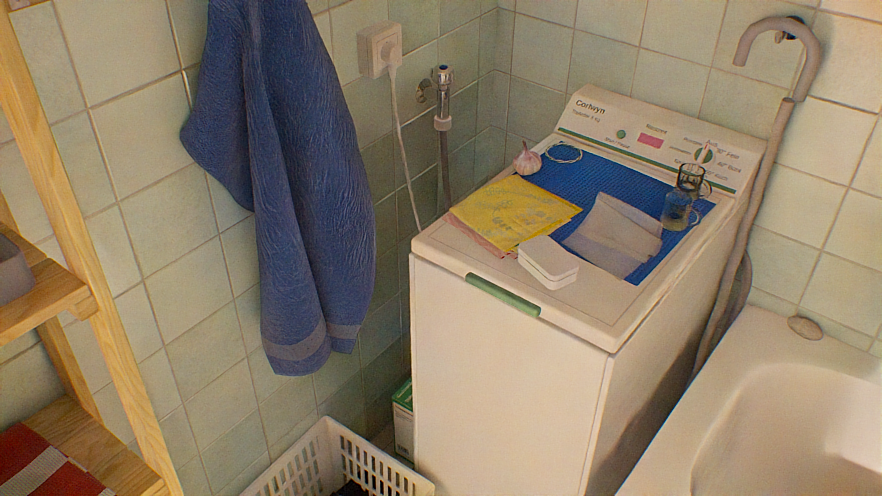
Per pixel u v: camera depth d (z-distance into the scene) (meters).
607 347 1.102
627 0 1.464
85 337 1.125
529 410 1.301
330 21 1.272
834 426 1.544
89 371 1.156
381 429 2.038
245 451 1.571
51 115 0.946
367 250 1.318
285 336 1.318
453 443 1.525
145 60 1.020
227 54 1.047
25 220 0.974
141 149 1.071
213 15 1.016
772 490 1.667
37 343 1.065
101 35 0.956
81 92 0.967
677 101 1.503
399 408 1.849
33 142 0.688
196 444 1.436
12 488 1.000
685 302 1.364
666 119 1.482
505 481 1.470
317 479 1.822
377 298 1.749
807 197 1.432
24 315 0.759
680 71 1.468
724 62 1.403
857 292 1.464
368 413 1.941
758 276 1.586
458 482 1.593
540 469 1.371
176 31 1.041
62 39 0.919
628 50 1.515
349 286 1.333
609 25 1.515
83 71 0.956
